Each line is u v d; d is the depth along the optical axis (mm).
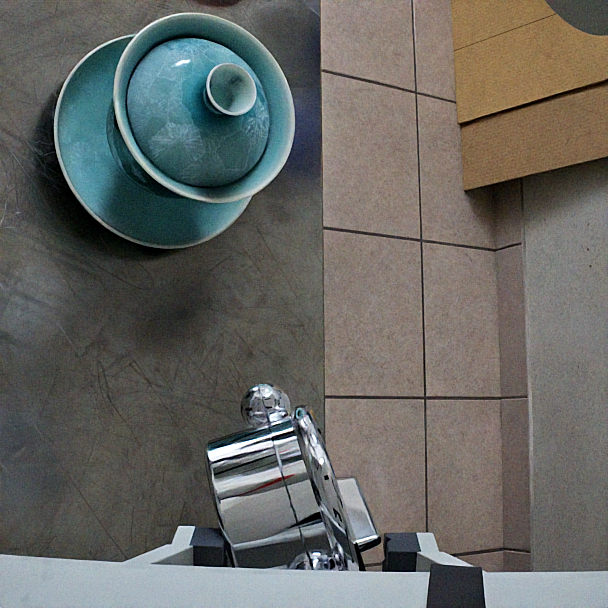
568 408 1659
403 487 1658
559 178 1714
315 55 560
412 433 1682
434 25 1840
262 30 542
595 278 1623
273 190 532
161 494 474
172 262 493
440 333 1745
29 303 450
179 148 414
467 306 1789
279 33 548
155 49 423
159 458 476
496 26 1775
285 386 520
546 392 1710
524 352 1756
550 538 1670
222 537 262
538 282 1748
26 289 450
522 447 1741
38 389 447
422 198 1763
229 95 420
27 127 459
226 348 504
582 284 1650
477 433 1764
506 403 1789
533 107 1704
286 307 527
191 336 494
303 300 533
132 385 473
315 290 539
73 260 465
